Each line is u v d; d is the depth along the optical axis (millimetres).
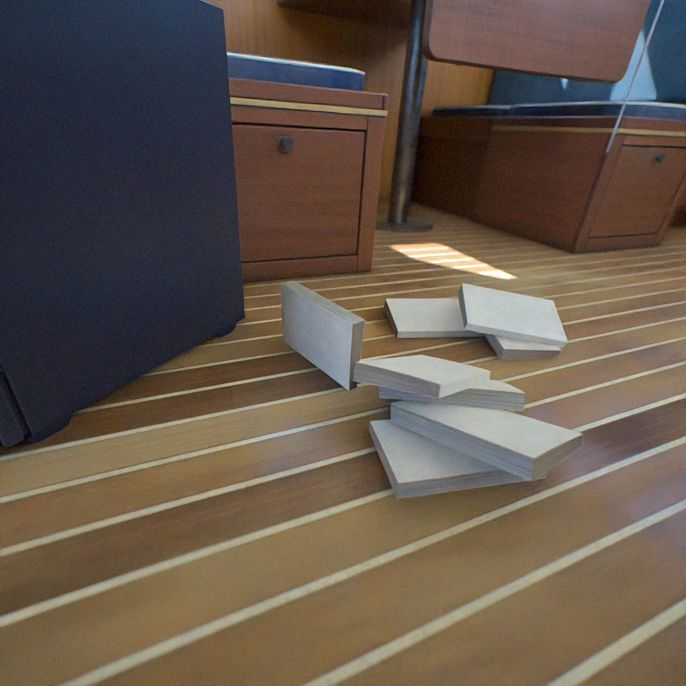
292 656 278
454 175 1800
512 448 363
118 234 460
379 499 401
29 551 335
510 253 1279
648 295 992
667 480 445
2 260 367
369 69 1753
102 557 333
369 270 1032
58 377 441
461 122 1694
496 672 277
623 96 1471
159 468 420
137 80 435
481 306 697
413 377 416
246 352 641
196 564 332
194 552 341
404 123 1385
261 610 303
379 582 327
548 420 528
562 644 295
